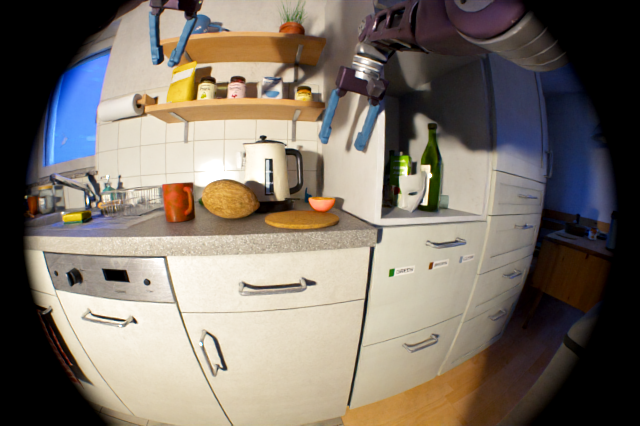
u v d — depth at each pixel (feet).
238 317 1.302
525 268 2.472
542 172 2.112
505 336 3.144
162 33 2.003
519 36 0.177
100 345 1.029
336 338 1.550
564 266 2.310
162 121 2.400
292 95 2.817
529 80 1.755
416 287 1.734
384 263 1.576
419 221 1.660
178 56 0.944
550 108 4.602
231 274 1.229
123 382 1.142
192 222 1.398
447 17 0.319
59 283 0.841
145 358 1.172
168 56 1.923
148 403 1.255
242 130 2.759
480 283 2.051
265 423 1.655
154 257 1.087
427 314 1.876
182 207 1.383
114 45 1.735
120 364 1.111
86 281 0.937
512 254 2.177
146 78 2.159
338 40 2.063
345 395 1.799
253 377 1.452
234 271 1.230
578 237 2.562
